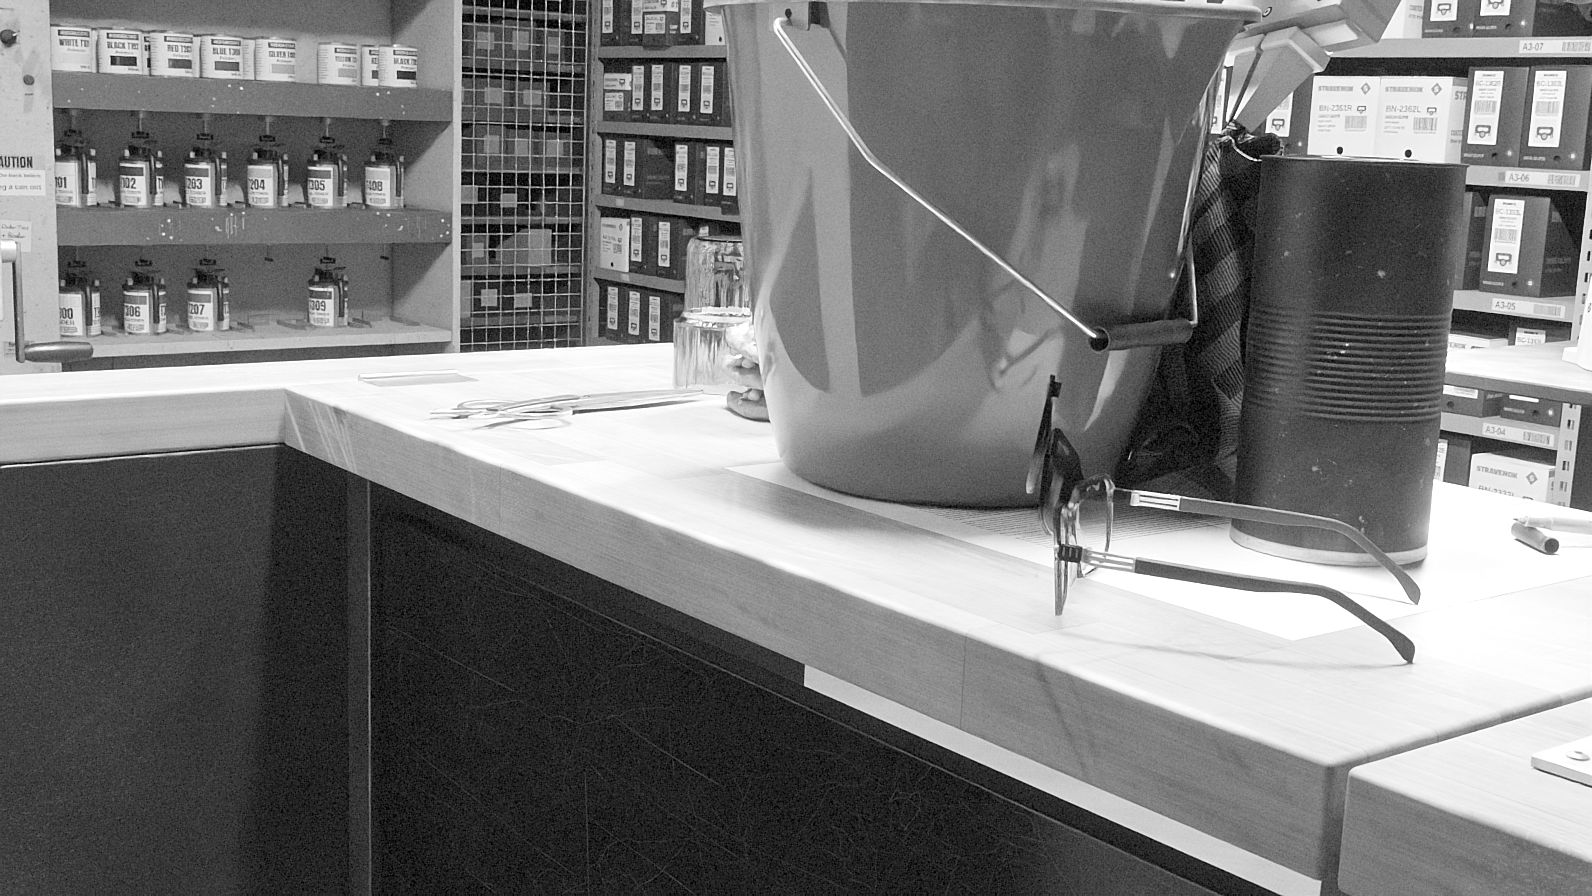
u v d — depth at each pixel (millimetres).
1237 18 932
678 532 938
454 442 1145
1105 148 944
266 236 4885
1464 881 587
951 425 981
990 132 928
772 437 1211
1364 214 881
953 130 929
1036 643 753
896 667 807
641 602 1579
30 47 4444
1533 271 3355
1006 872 847
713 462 1115
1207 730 667
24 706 1275
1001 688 754
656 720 1080
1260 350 927
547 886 1204
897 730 928
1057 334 969
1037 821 828
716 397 1372
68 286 4767
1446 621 815
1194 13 927
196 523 1328
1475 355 1505
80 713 1300
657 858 1091
